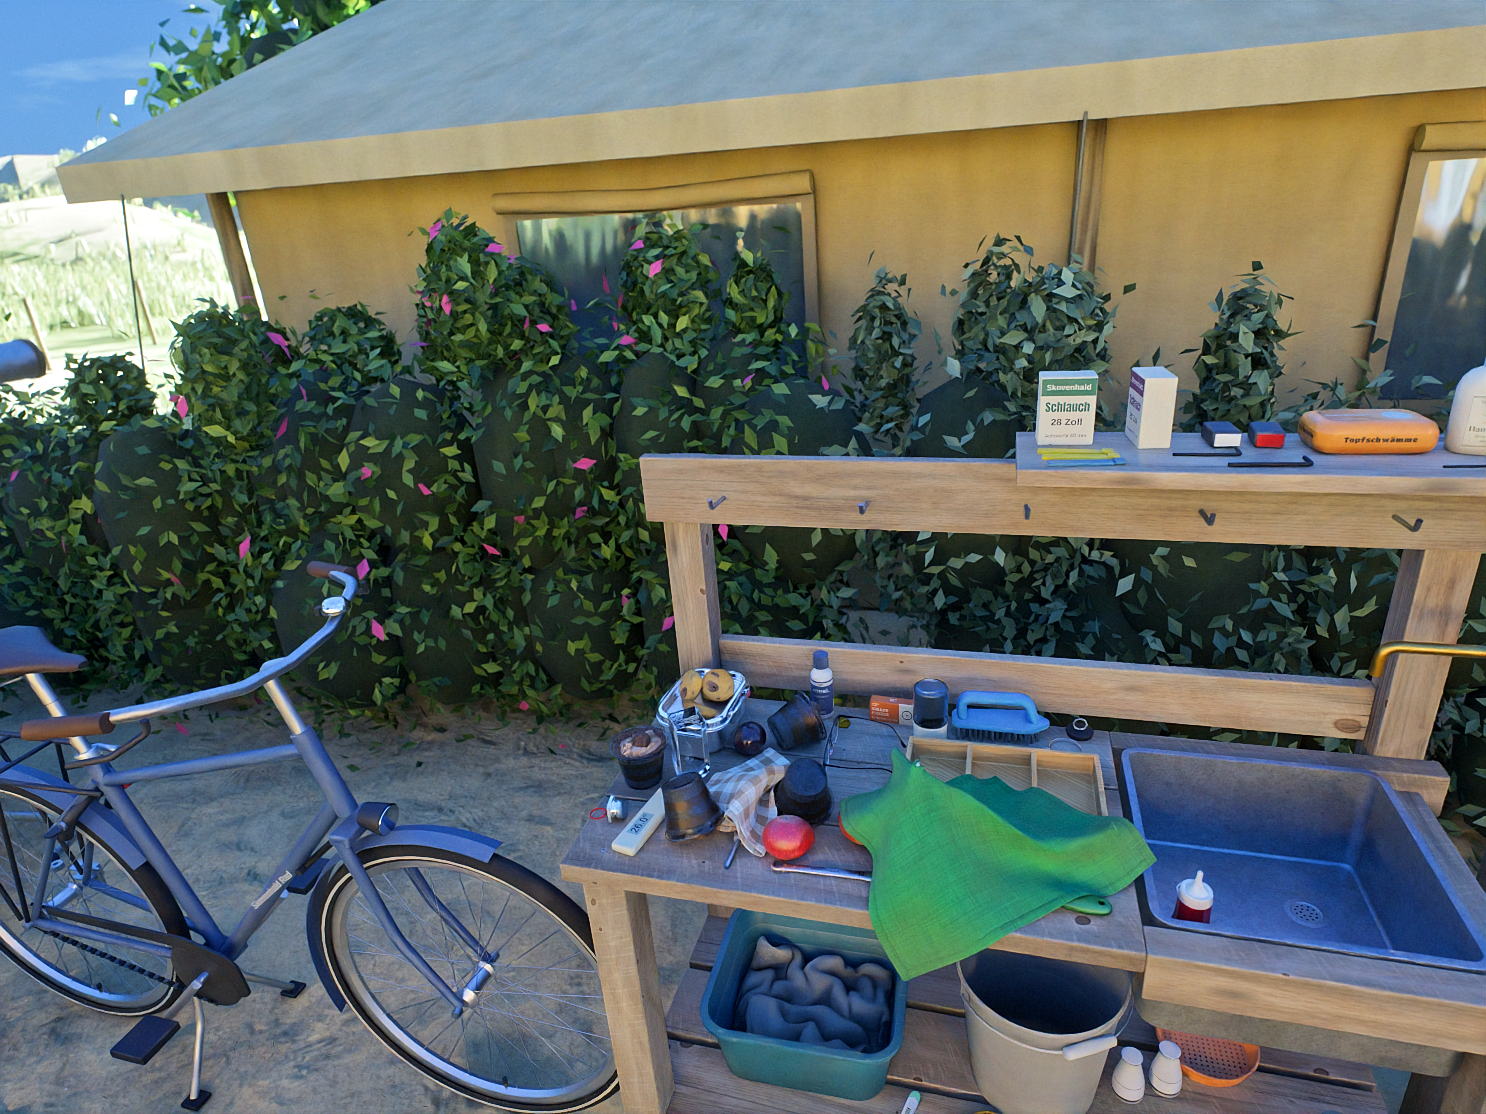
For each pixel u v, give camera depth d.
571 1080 1.891
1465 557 1.257
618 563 2.822
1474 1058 1.085
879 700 1.571
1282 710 1.458
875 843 1.227
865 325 2.391
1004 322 1.951
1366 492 1.130
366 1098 1.889
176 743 3.234
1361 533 1.255
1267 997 1.057
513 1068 1.929
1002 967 1.618
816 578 2.494
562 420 2.611
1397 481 1.115
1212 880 1.417
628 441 2.540
